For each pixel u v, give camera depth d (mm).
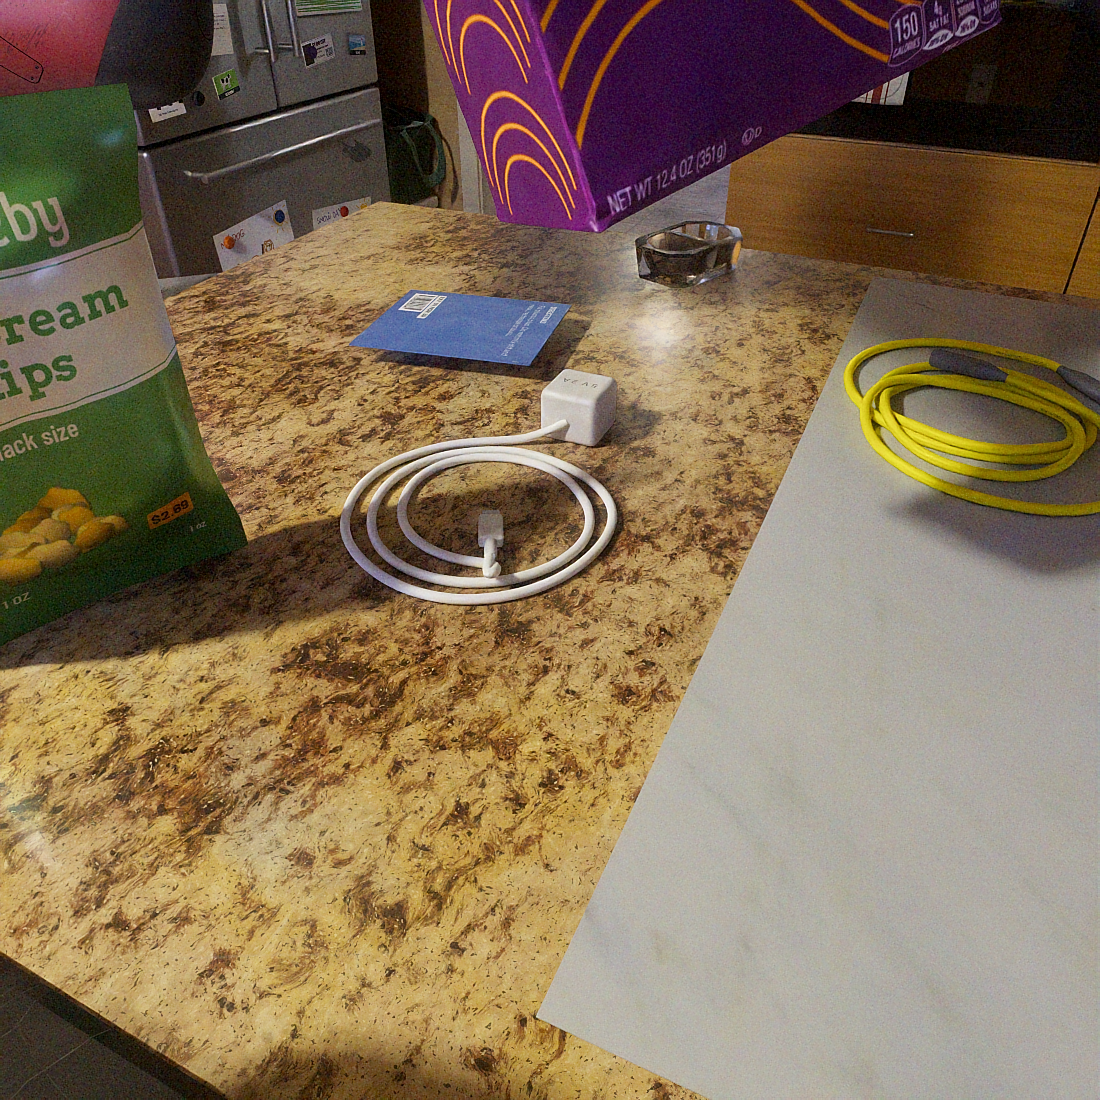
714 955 226
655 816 261
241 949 229
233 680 311
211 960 227
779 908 236
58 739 289
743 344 545
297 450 443
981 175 1739
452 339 519
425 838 257
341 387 501
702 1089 199
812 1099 197
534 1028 213
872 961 224
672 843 253
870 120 1772
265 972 224
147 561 353
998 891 239
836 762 277
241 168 2005
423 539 373
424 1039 211
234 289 634
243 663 318
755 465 427
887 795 266
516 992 220
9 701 303
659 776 273
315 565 365
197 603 346
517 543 376
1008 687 302
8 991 215
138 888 244
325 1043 210
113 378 289
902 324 566
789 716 293
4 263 251
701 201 4117
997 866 245
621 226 3797
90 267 270
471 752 284
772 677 308
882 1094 198
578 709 298
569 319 580
